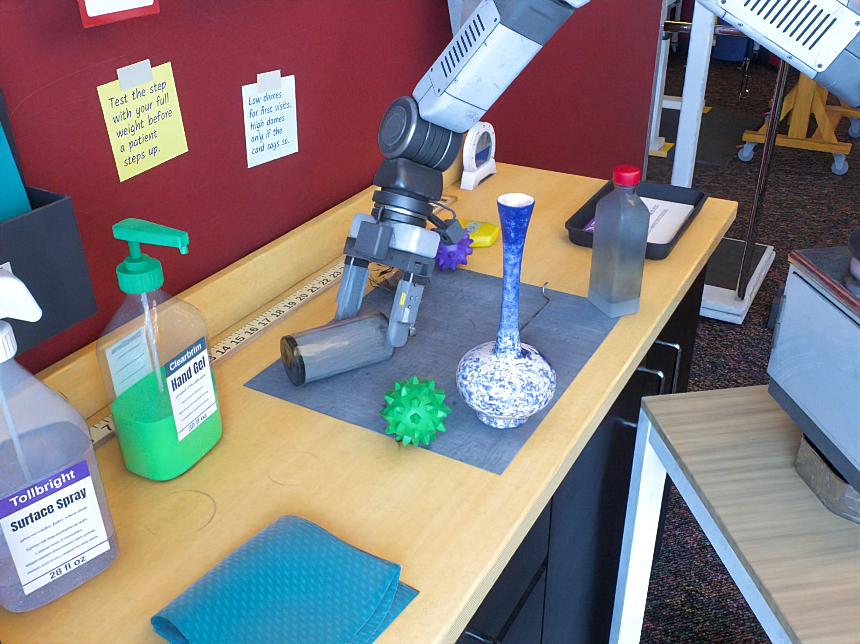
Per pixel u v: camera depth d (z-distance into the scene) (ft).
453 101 2.850
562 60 6.131
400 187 2.968
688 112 8.601
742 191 12.909
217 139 3.238
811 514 2.957
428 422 2.620
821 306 2.868
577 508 3.407
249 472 2.623
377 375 3.090
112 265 2.934
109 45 2.711
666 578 6.093
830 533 2.874
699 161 14.069
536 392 2.657
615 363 3.149
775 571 2.727
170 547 2.343
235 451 2.716
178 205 3.141
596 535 3.854
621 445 3.869
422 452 2.698
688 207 4.419
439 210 4.483
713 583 6.046
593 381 3.044
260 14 3.282
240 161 3.380
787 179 13.345
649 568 3.974
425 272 3.071
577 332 3.344
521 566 2.892
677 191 4.500
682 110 8.623
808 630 2.520
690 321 4.708
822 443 2.977
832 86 2.485
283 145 3.589
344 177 4.048
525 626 3.128
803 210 12.202
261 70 3.362
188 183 3.159
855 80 2.450
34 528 2.051
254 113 3.384
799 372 3.037
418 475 2.599
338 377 3.082
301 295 3.623
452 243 3.274
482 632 2.679
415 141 2.949
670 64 20.539
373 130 4.172
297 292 3.648
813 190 12.904
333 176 3.966
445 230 3.246
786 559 2.772
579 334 3.330
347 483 2.571
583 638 4.160
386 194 3.000
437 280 3.767
